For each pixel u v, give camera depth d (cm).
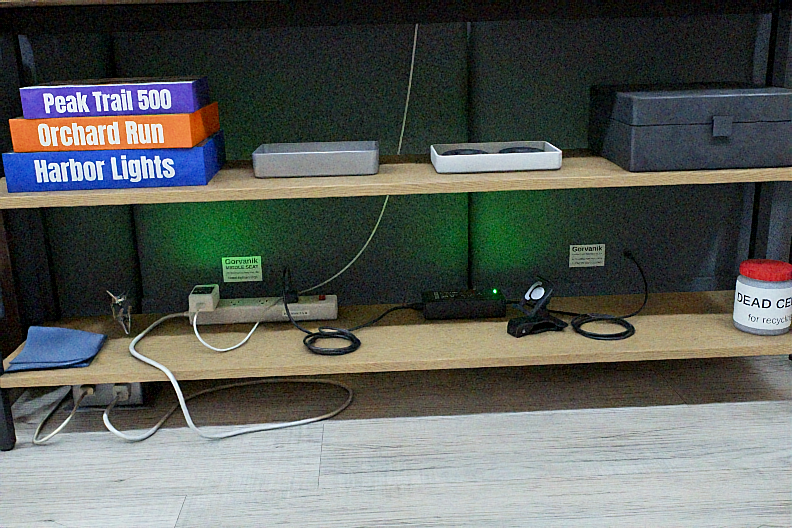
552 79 150.4
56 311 152.9
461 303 147.0
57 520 112.9
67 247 155.7
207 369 129.5
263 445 131.5
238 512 113.6
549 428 134.3
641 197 158.2
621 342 135.2
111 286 158.6
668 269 162.3
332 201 155.5
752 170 124.2
